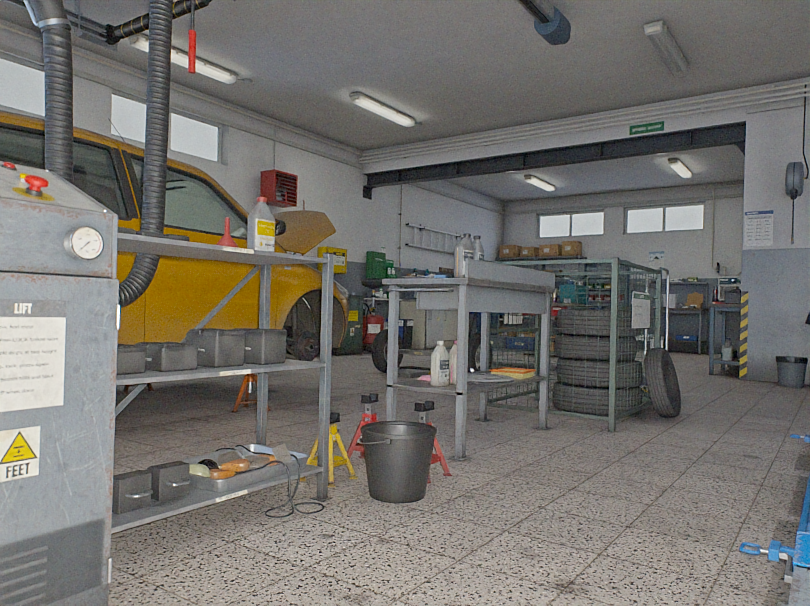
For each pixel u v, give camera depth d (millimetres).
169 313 3578
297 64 6887
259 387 2469
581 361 4394
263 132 8694
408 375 6509
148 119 2325
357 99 7696
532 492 2439
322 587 1566
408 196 11694
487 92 7605
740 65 6668
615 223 13554
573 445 3336
